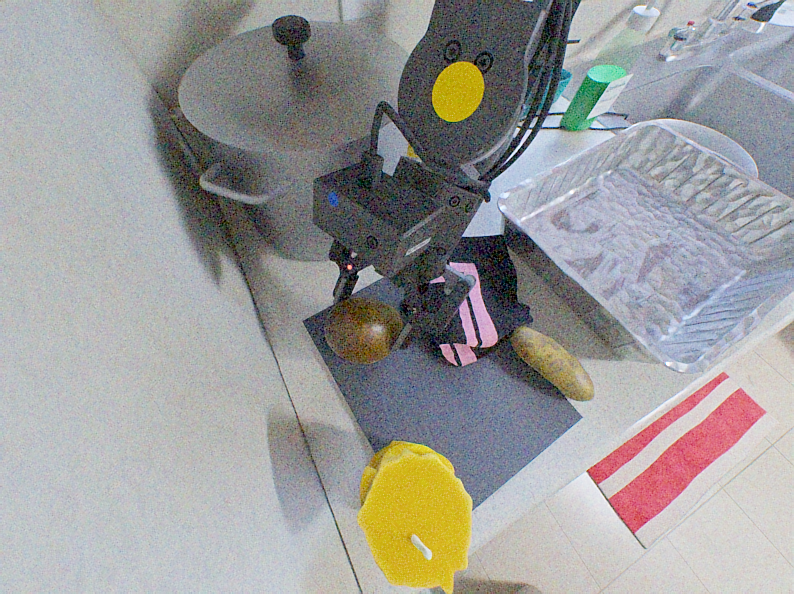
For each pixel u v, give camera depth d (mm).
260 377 254
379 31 445
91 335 95
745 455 1083
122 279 125
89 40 224
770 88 592
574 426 308
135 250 147
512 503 278
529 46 119
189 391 136
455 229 218
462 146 140
